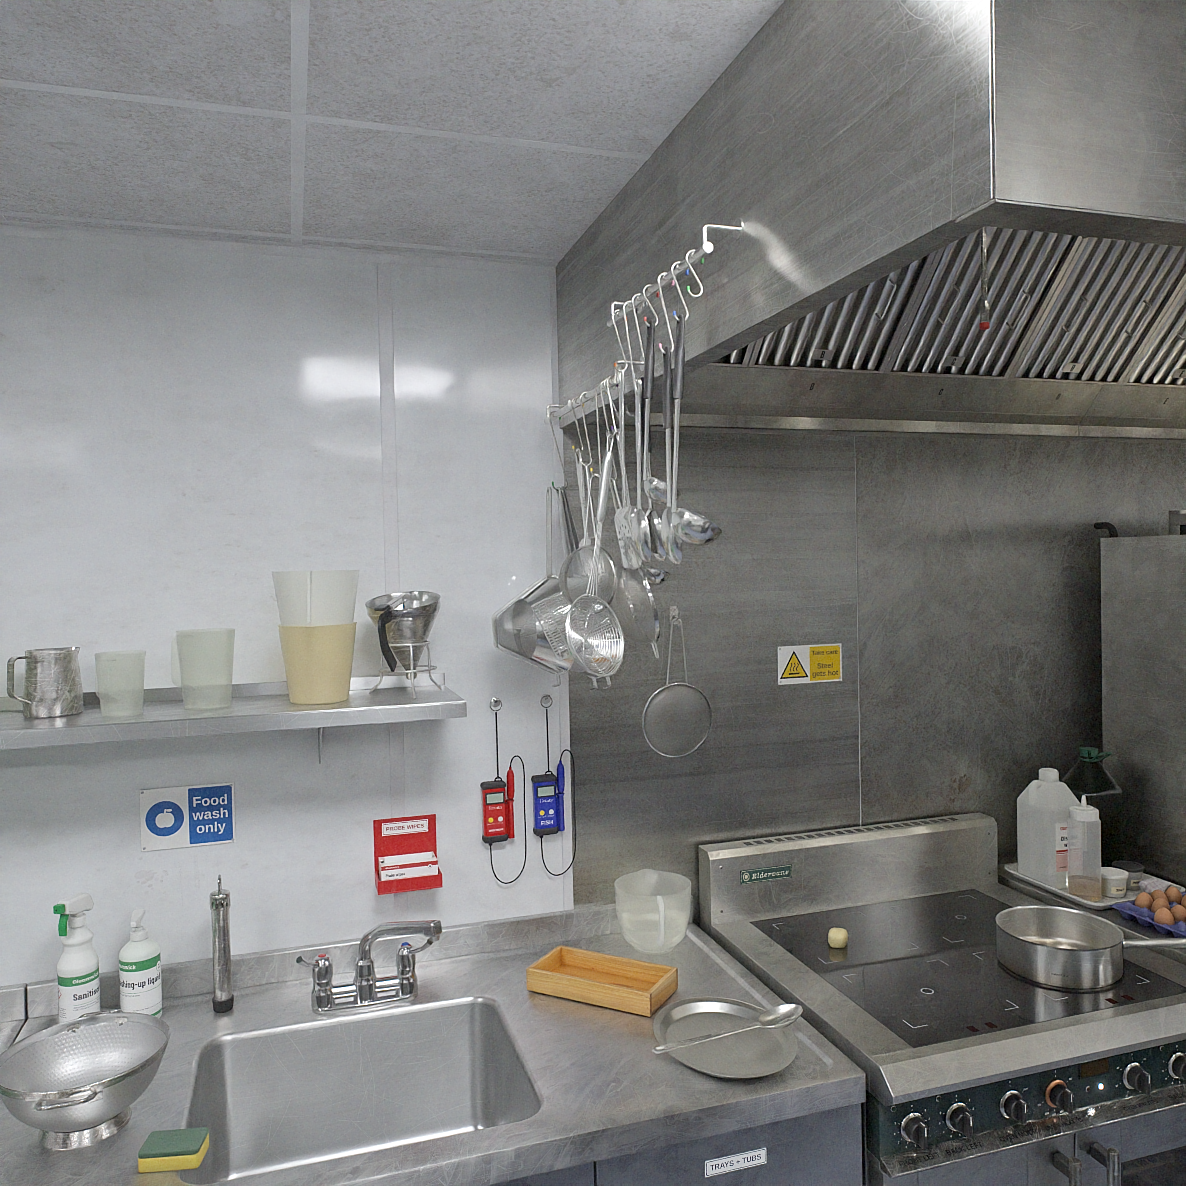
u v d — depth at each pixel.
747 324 1.427
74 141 1.673
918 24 1.028
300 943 2.260
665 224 1.721
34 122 1.600
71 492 2.100
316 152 1.737
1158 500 3.032
